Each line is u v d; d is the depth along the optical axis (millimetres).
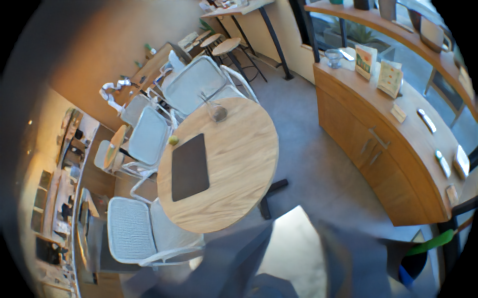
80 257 1197
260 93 1675
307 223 374
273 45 1524
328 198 913
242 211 420
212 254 65
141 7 1640
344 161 952
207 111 712
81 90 2190
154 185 1920
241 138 538
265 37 1523
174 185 599
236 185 467
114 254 579
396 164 405
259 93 1683
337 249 60
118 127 3477
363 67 439
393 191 477
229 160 522
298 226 383
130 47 2211
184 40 2307
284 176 1149
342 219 799
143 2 1569
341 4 282
